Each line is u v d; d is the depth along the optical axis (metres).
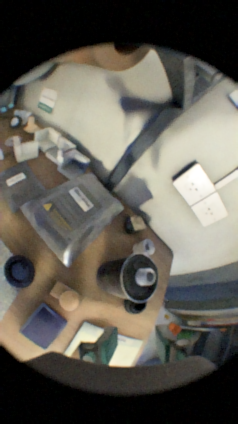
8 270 0.114
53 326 0.119
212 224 0.285
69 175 0.282
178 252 0.430
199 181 0.216
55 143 0.294
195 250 0.379
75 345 0.119
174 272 0.536
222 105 0.097
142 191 0.342
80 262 0.220
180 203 0.304
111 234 0.299
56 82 0.165
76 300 0.127
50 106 0.247
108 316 0.193
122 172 0.281
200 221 0.274
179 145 0.212
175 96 0.100
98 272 0.213
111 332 0.067
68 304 0.116
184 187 0.244
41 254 0.178
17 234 0.161
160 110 0.176
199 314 0.889
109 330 0.071
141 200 0.365
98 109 0.225
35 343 0.077
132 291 0.136
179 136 0.199
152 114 0.190
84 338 0.137
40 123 0.322
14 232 0.158
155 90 0.145
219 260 0.344
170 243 0.421
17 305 0.104
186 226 0.339
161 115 0.155
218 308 0.633
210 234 0.308
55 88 0.187
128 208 0.386
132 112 0.204
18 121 0.197
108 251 0.272
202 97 0.110
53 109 0.258
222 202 0.212
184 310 0.940
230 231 0.260
